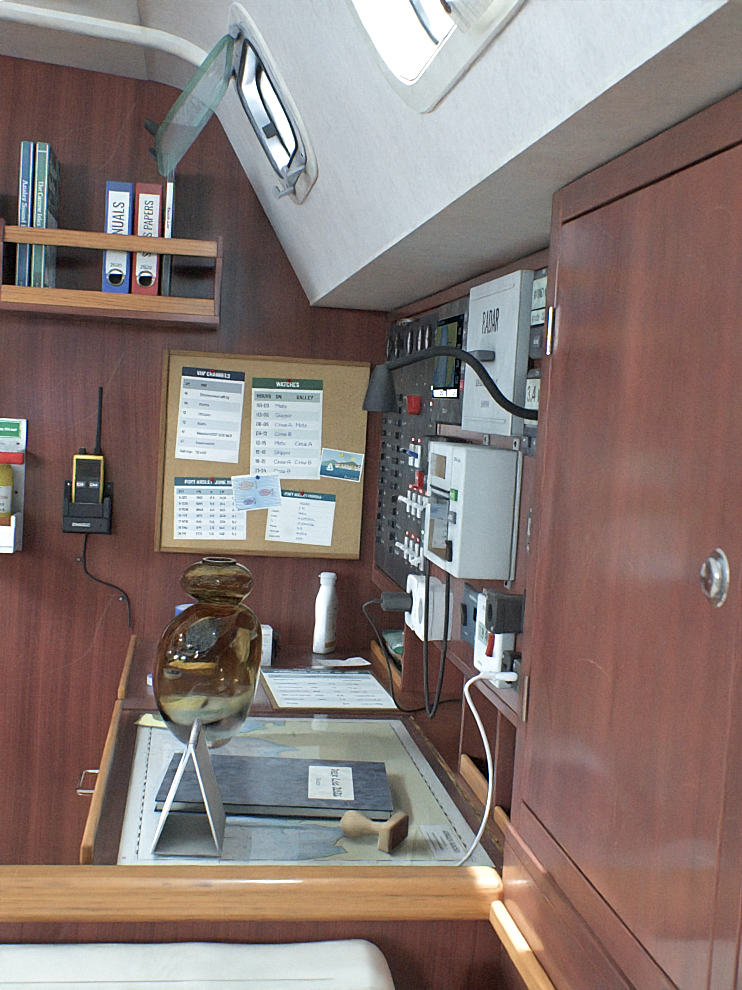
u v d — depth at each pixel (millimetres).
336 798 1603
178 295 2579
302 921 1113
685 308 787
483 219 1303
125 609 2613
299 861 1425
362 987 1025
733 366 713
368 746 1922
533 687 1080
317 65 1481
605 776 890
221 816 1505
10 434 2545
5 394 2544
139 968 1023
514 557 1537
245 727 1990
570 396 1015
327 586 2598
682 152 804
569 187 1045
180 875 1095
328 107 1536
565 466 1019
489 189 1125
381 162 1415
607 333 932
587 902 916
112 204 2348
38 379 2551
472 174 1113
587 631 945
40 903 1065
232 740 1911
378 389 1352
